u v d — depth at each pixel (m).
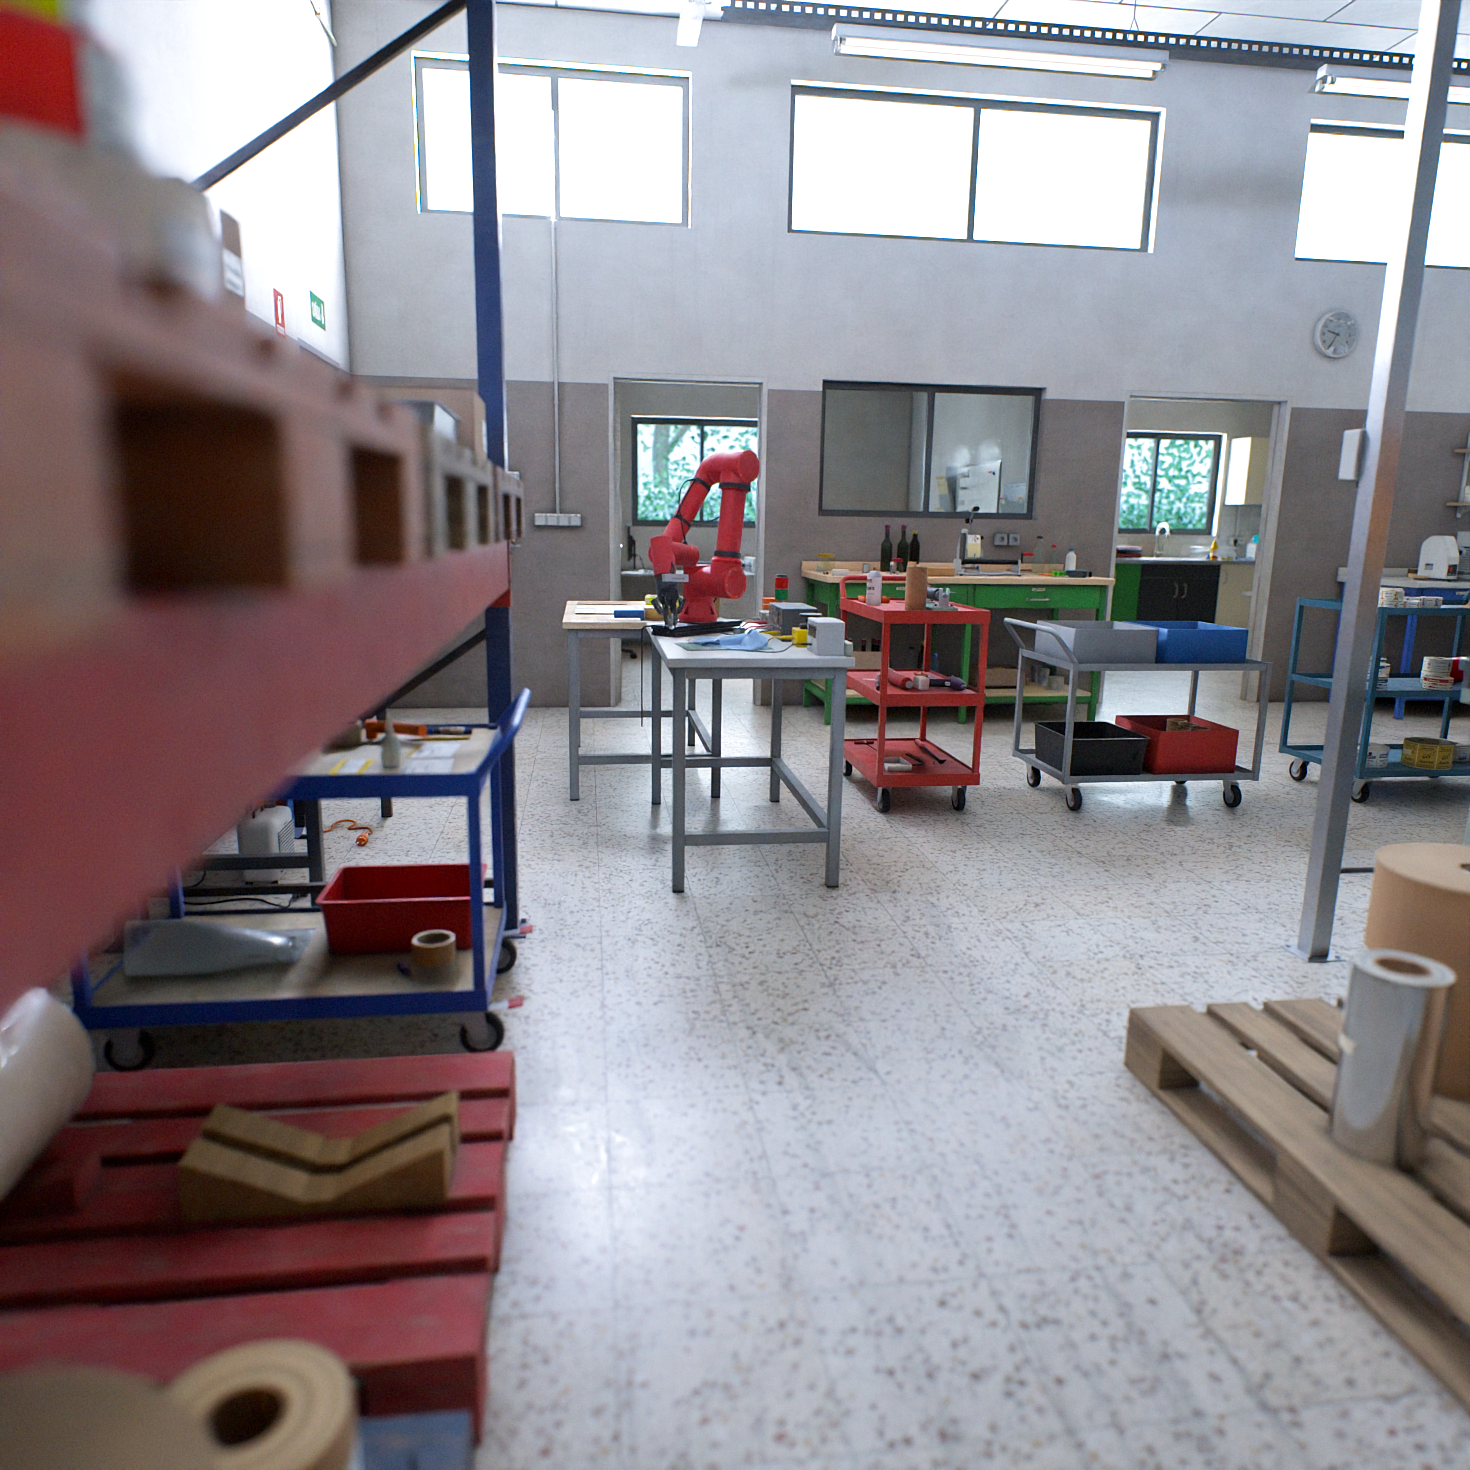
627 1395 1.467
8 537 0.300
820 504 6.907
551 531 6.630
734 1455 1.375
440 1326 1.395
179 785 0.548
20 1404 0.772
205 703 0.587
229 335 0.486
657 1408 1.446
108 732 0.468
